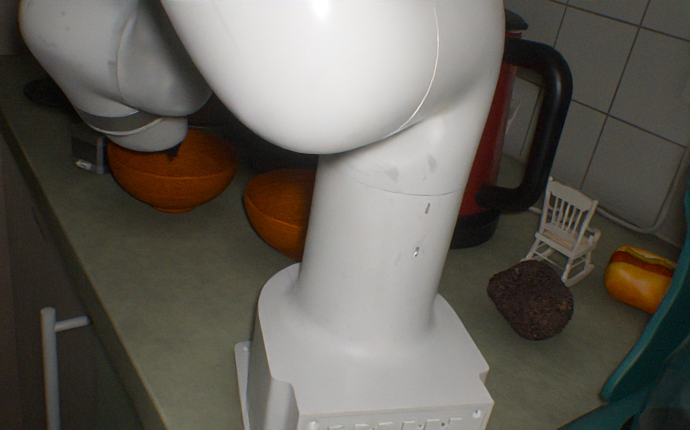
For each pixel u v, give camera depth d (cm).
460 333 38.0
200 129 65.0
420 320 35.0
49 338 58.1
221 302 49.0
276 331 35.0
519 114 90.1
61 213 56.4
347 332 33.9
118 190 62.0
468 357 36.0
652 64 73.7
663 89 73.0
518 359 49.3
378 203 30.5
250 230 59.7
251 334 46.3
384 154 29.7
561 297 50.0
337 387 32.0
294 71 19.5
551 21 83.9
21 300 99.3
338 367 33.3
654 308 56.8
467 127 30.2
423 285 33.5
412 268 32.4
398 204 30.4
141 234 55.6
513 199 59.9
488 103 30.7
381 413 31.3
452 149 30.2
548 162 57.2
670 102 72.6
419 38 21.1
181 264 52.6
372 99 20.5
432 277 33.8
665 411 40.3
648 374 42.2
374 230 31.1
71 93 42.2
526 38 87.4
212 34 20.1
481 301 55.8
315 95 19.8
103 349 52.4
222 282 51.4
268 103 20.4
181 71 38.0
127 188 56.5
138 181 54.8
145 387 40.1
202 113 64.2
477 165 61.5
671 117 72.7
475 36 25.5
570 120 83.5
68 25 37.2
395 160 29.6
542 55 55.0
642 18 73.9
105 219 56.8
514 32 58.0
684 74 70.9
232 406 39.7
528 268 51.2
